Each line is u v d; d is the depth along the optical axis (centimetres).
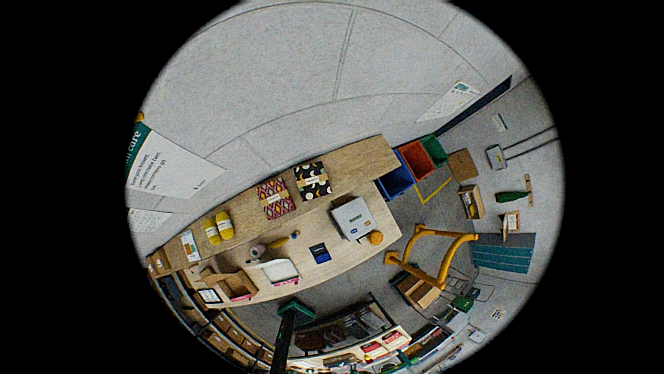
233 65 7.5
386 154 60.8
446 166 238.5
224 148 20.4
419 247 188.0
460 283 189.3
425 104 46.4
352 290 154.5
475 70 21.0
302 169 47.4
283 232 78.4
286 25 5.7
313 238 81.5
